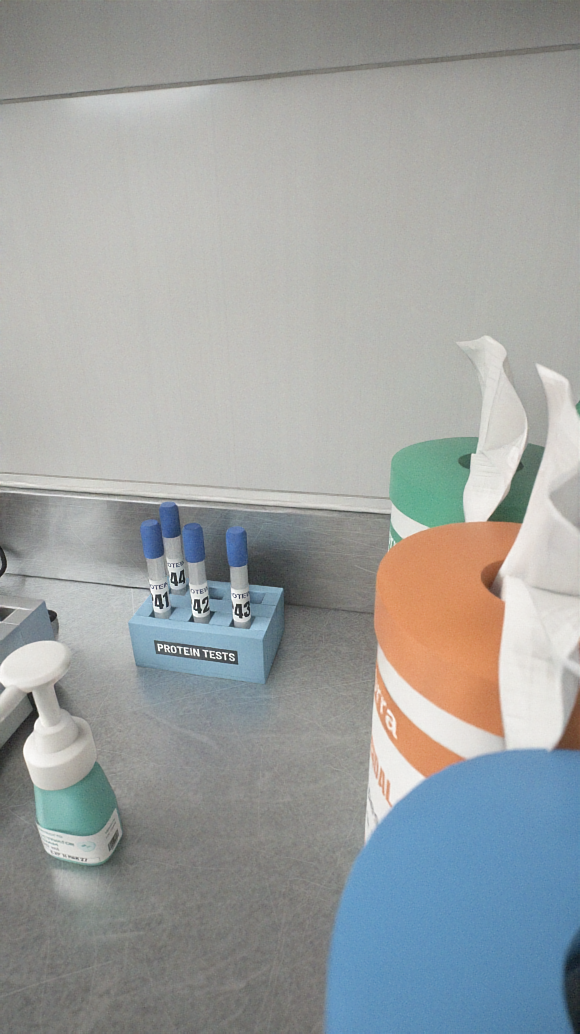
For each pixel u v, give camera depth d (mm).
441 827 118
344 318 412
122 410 487
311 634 481
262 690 420
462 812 121
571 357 390
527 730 147
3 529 561
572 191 348
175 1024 237
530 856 112
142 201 407
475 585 204
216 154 383
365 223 382
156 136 387
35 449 526
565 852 112
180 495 507
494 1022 88
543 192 352
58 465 528
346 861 300
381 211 376
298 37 345
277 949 262
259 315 425
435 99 343
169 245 417
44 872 298
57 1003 245
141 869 298
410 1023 88
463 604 193
